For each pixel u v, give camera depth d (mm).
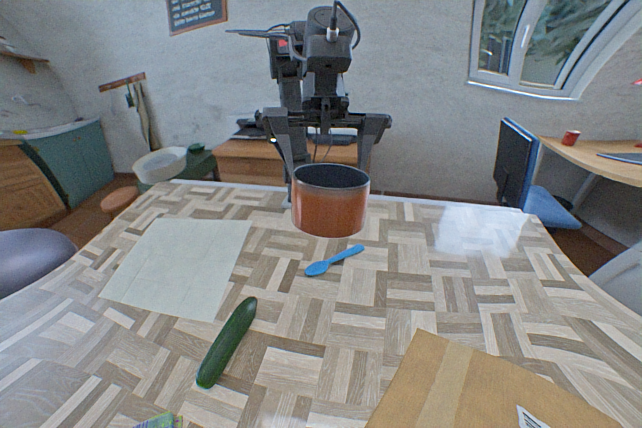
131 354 357
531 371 308
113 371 329
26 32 2110
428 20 1411
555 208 1190
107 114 2436
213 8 1635
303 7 1555
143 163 1934
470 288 472
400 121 1847
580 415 271
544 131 1538
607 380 304
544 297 415
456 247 580
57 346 363
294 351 392
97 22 1867
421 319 428
